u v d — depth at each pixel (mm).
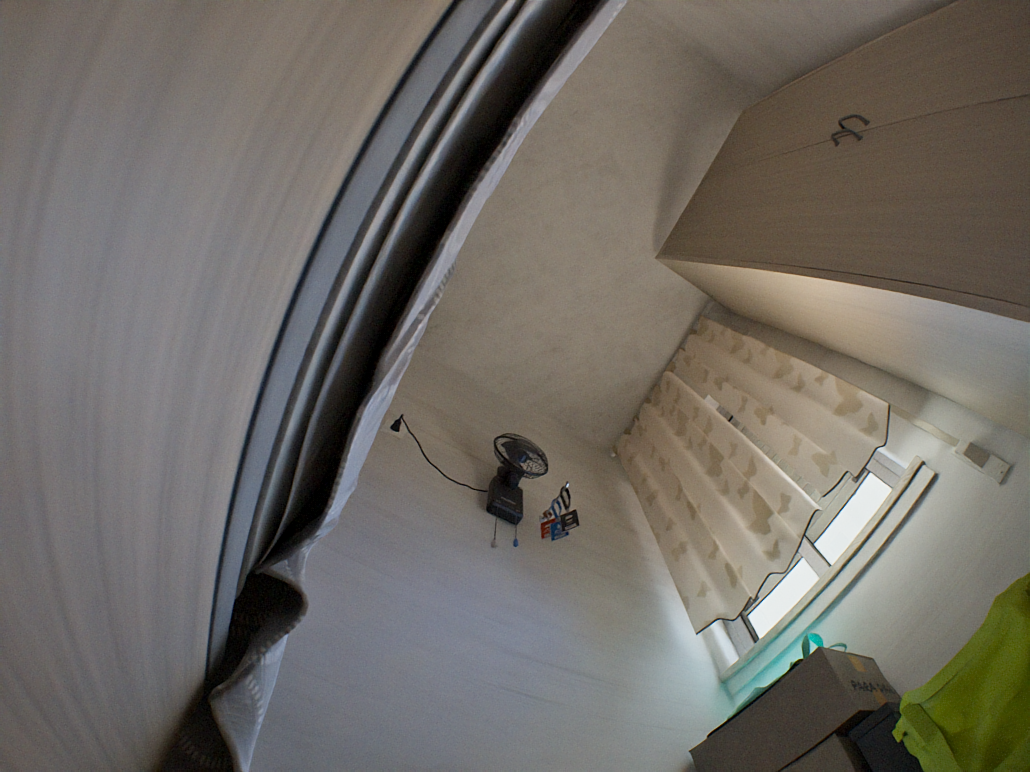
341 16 73
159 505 105
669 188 2128
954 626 569
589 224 2188
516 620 976
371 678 644
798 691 629
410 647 753
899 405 1003
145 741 127
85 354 56
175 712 169
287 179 99
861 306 798
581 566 1337
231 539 192
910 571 747
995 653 273
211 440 128
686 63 1904
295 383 221
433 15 109
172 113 50
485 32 182
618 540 1626
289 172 98
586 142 2054
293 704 518
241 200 85
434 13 109
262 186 90
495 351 2389
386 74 111
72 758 63
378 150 142
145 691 122
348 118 108
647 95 1970
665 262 2025
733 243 1352
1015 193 385
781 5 1235
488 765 586
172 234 67
